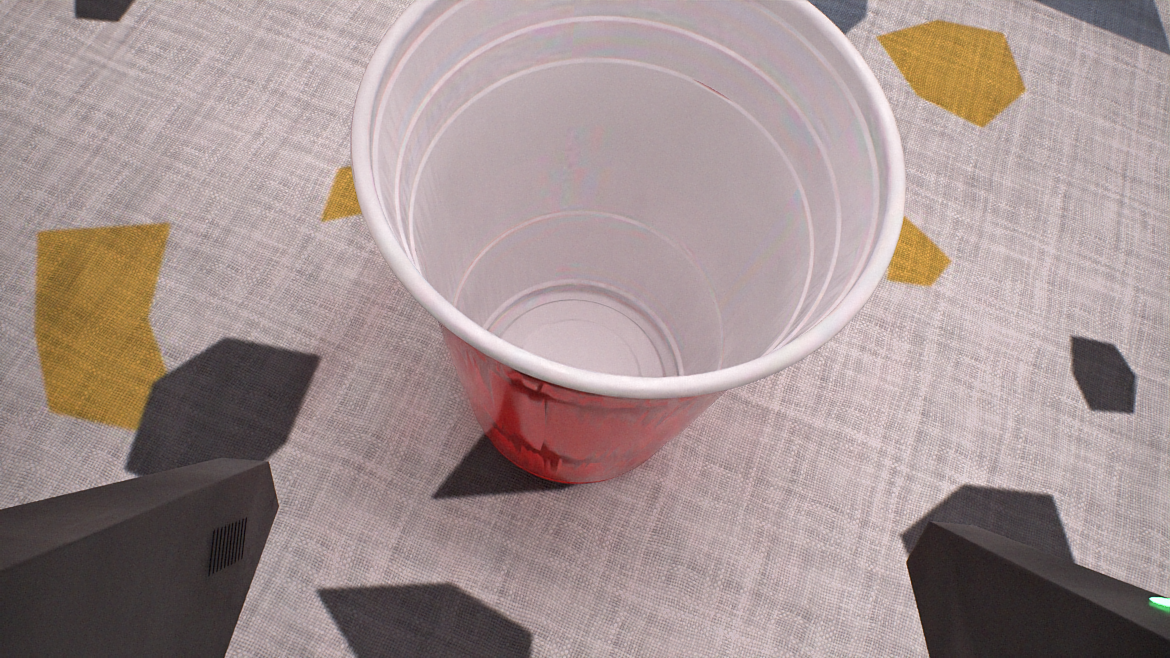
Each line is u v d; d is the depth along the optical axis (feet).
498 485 0.805
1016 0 1.122
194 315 0.845
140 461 0.784
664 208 0.759
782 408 0.862
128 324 0.835
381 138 0.516
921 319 0.917
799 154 0.607
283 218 0.896
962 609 0.369
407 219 0.566
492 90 0.624
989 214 0.980
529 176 0.729
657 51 0.633
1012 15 1.110
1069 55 1.091
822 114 0.578
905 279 0.935
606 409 0.530
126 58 0.959
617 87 0.664
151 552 0.292
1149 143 1.045
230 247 0.878
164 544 0.301
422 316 0.866
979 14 1.105
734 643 0.768
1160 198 1.012
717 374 0.448
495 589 0.768
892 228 0.494
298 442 0.804
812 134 0.589
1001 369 0.902
